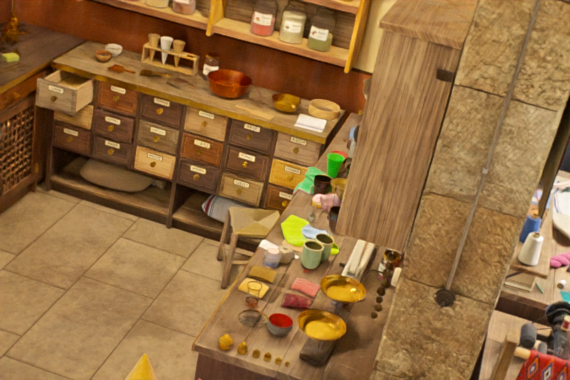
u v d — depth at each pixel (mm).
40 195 5514
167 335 4542
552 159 2836
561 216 4379
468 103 2478
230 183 5162
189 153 5170
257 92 5279
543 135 2456
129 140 5213
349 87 5217
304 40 5119
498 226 2605
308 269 3690
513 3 2334
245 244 5362
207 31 5076
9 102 4889
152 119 5149
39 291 4670
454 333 2788
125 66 5272
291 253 3682
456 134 2524
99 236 5230
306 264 3674
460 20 2633
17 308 4515
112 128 5176
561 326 3389
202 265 5156
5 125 5235
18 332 4355
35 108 5207
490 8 2355
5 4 5528
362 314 3475
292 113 5095
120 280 4885
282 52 5243
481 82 2443
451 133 2527
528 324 3545
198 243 5357
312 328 3129
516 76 2397
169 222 5412
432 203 2633
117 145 5279
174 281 4967
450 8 2733
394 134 2616
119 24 5458
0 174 5048
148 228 5403
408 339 2843
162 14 5105
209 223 5402
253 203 5178
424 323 2803
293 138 4946
